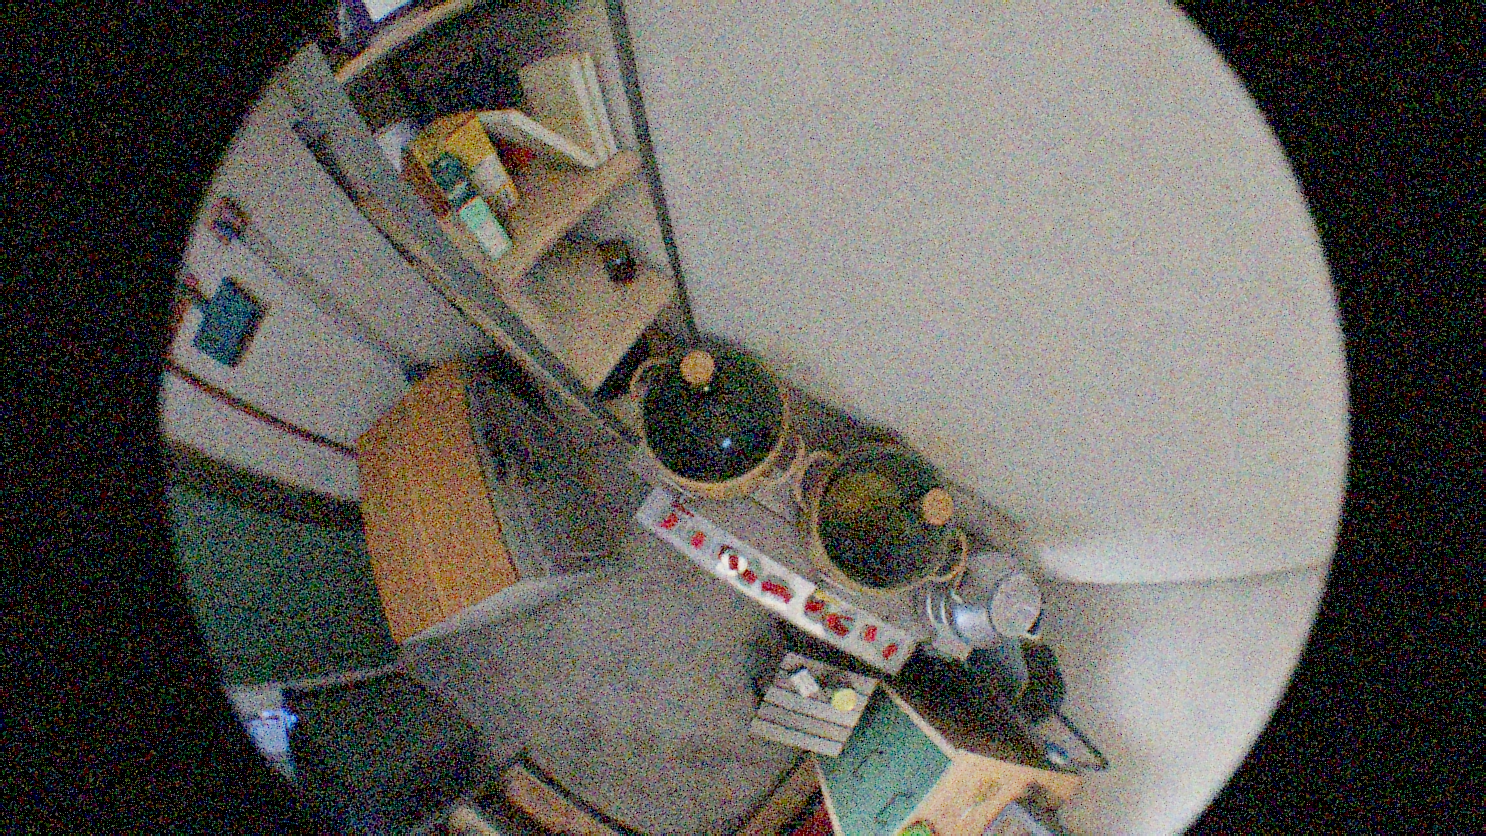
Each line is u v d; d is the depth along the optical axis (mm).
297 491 771
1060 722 656
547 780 1016
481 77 365
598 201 498
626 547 1504
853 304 628
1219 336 193
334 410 906
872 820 558
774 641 1378
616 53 319
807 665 965
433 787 687
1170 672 397
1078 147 197
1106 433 456
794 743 872
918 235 425
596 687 1283
